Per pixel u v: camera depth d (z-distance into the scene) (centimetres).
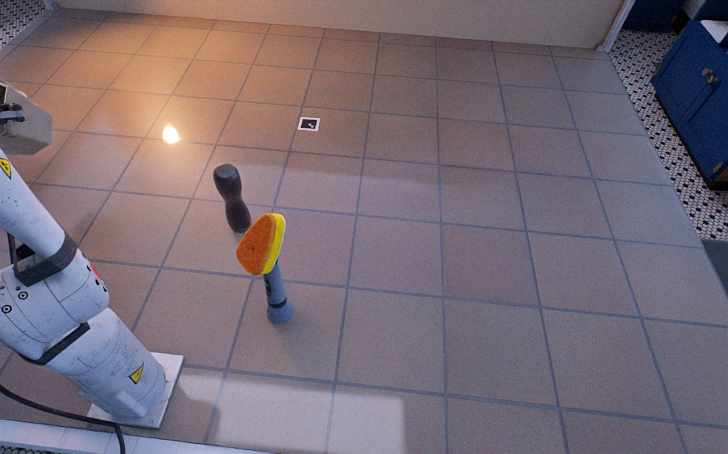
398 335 77.1
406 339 76.7
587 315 80.4
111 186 97.8
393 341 76.4
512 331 78.1
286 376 72.1
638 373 73.8
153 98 118.3
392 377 72.4
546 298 82.5
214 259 86.2
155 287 82.0
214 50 134.2
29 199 41.7
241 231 90.7
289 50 135.2
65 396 69.3
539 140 111.2
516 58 135.5
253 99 119.1
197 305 79.8
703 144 215.5
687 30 232.8
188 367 72.6
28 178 98.7
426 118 115.8
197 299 80.6
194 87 121.9
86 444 65.3
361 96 121.2
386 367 73.4
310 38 140.1
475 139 110.9
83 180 98.7
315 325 77.9
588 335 77.9
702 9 226.3
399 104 119.3
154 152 105.0
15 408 67.9
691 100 225.3
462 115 116.9
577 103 121.5
